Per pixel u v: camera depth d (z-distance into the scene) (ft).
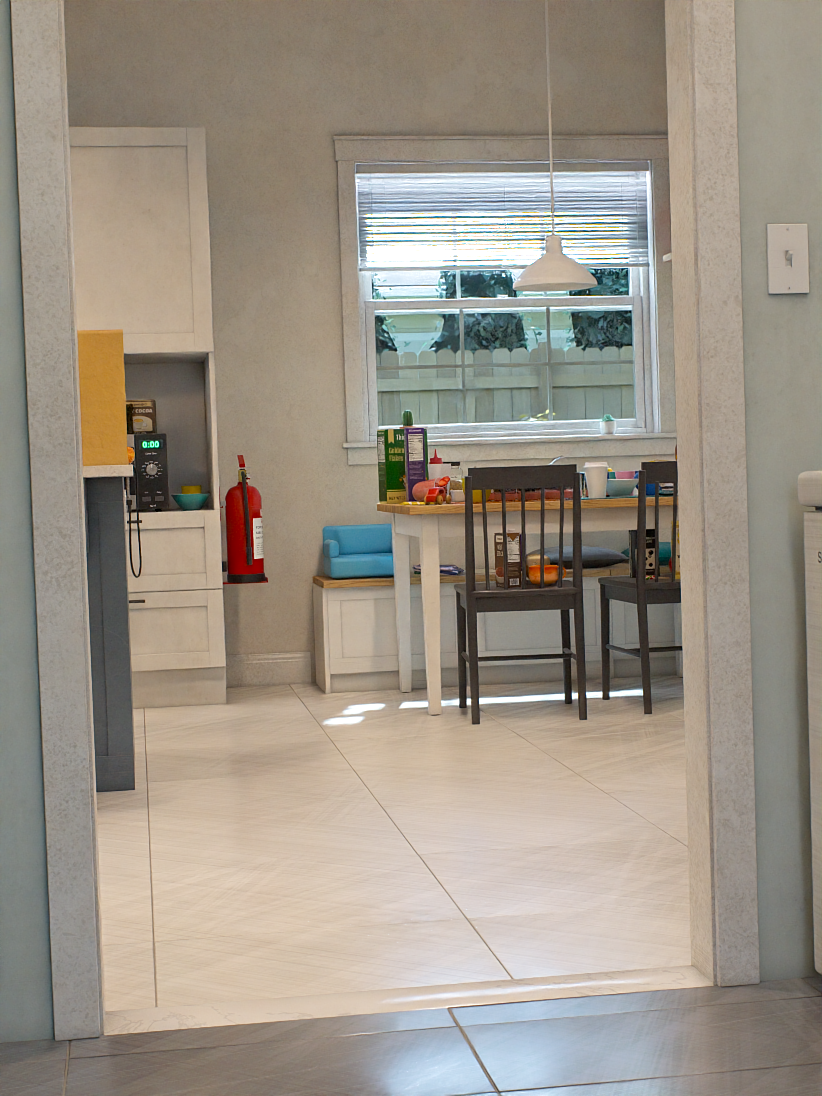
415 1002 9.536
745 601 9.615
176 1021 9.344
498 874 12.548
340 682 23.319
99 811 15.464
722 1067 8.391
